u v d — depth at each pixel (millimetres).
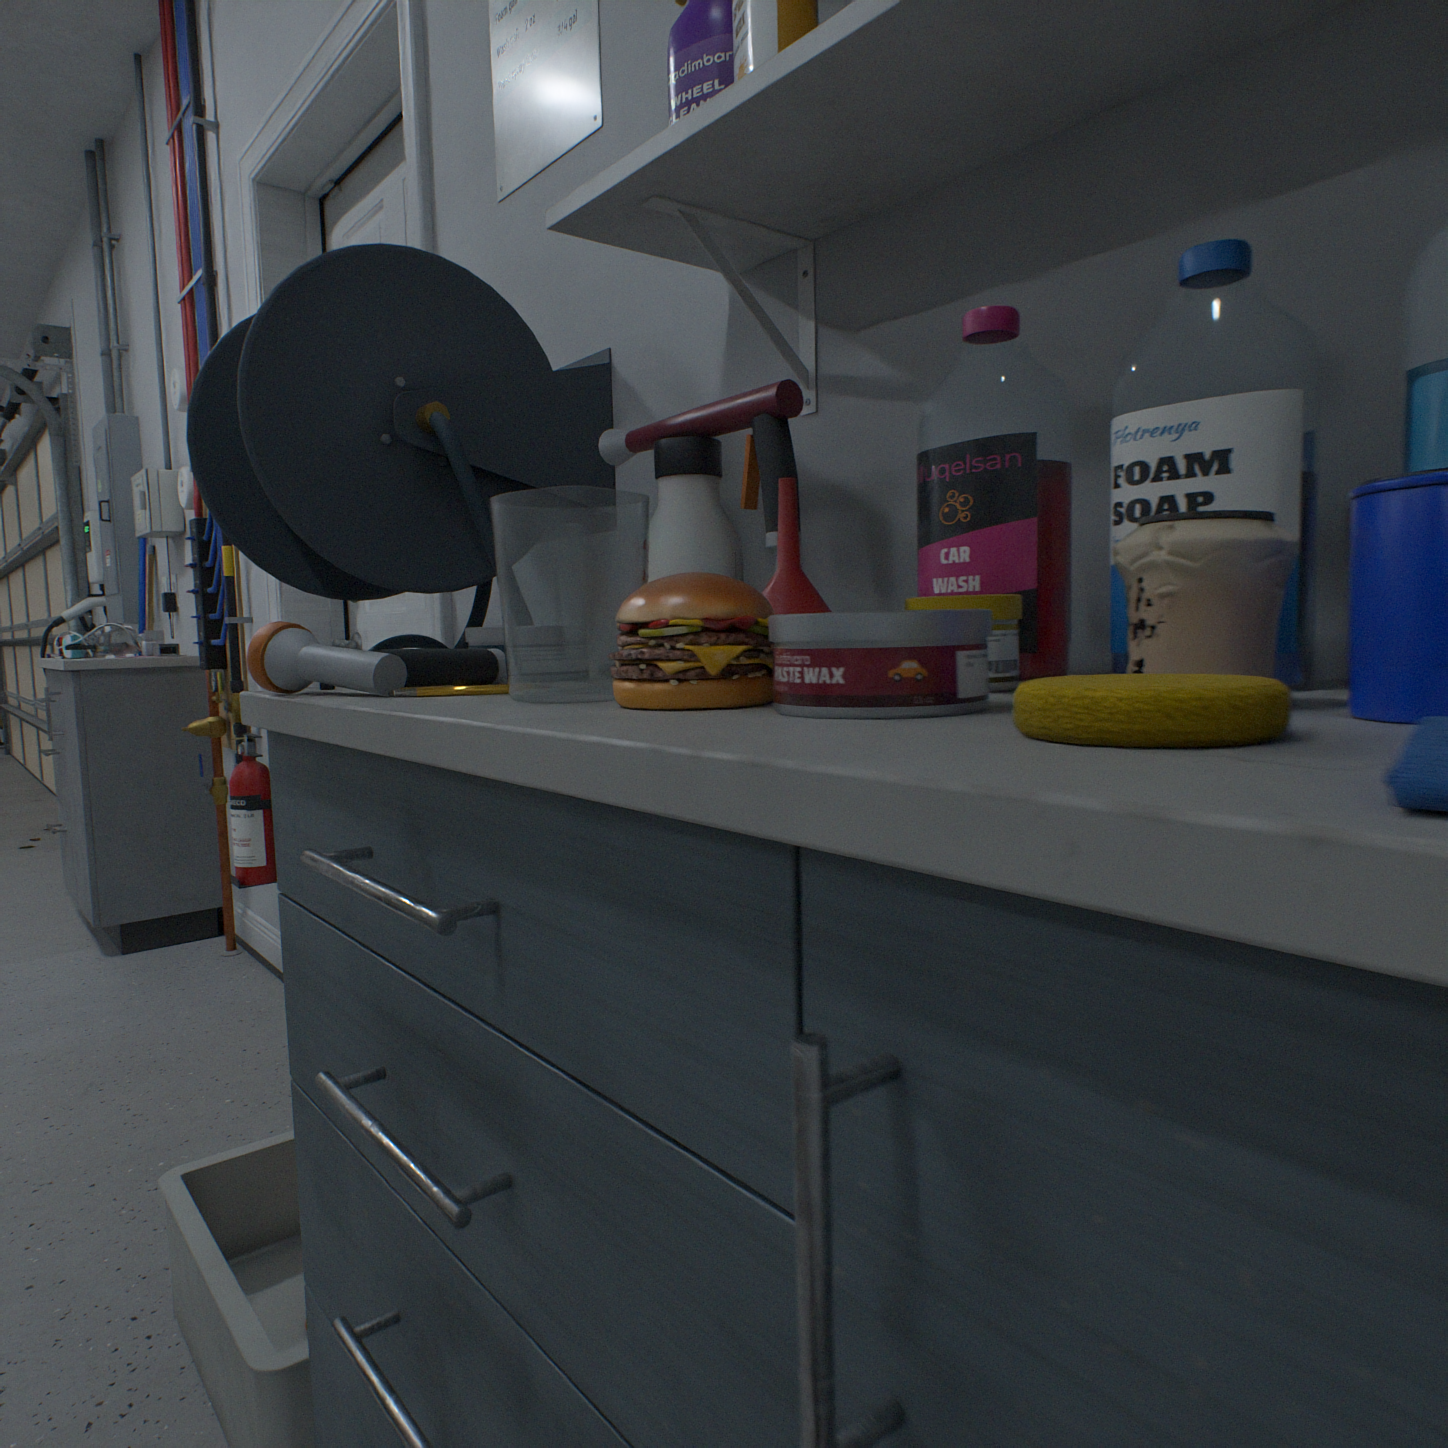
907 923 348
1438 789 229
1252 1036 260
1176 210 774
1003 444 713
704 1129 450
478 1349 668
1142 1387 292
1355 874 220
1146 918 259
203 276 2738
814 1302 336
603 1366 539
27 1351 1395
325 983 864
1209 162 753
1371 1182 241
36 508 6142
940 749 380
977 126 831
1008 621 666
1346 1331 248
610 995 504
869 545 1042
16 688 8132
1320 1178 250
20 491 6764
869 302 1017
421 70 1744
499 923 594
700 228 990
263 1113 2076
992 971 322
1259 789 276
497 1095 615
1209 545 482
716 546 998
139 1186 1810
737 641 591
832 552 1083
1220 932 244
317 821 846
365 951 779
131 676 3109
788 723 496
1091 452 844
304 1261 985
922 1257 355
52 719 3498
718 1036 437
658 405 1302
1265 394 594
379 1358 830
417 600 2339
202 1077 2254
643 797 431
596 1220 532
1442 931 208
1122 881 263
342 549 1193
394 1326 795
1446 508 401
